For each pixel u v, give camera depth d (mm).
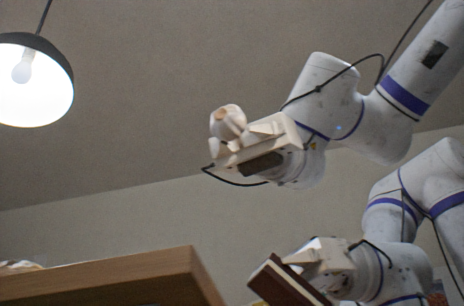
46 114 1800
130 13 2508
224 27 2551
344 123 1074
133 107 2852
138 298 593
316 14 2505
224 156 939
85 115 2888
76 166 3123
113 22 2538
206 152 3048
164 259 580
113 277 582
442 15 1074
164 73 2716
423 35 1092
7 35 1627
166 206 3056
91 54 2649
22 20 2535
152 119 2902
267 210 2860
